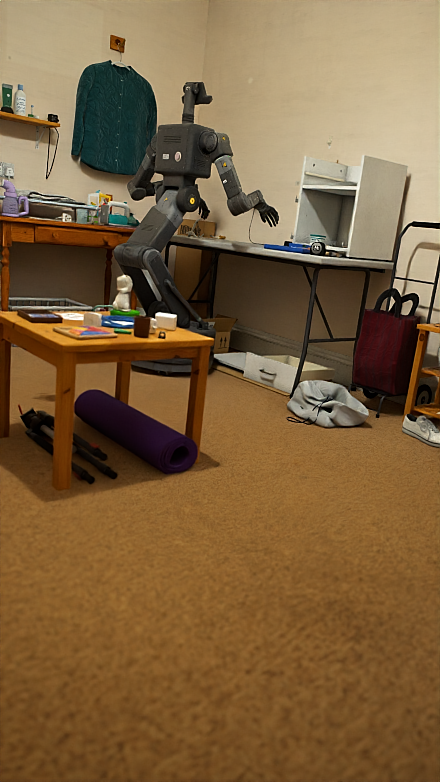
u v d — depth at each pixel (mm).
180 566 1522
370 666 1240
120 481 1969
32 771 927
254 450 2382
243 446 2412
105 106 3921
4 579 1390
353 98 3432
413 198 3200
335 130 3545
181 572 1496
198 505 1863
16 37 3570
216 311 4506
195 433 2143
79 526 1660
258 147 4032
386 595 1497
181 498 1897
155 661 1186
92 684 1110
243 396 3133
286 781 958
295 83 3744
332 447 2516
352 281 3544
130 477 2008
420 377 2941
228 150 3085
